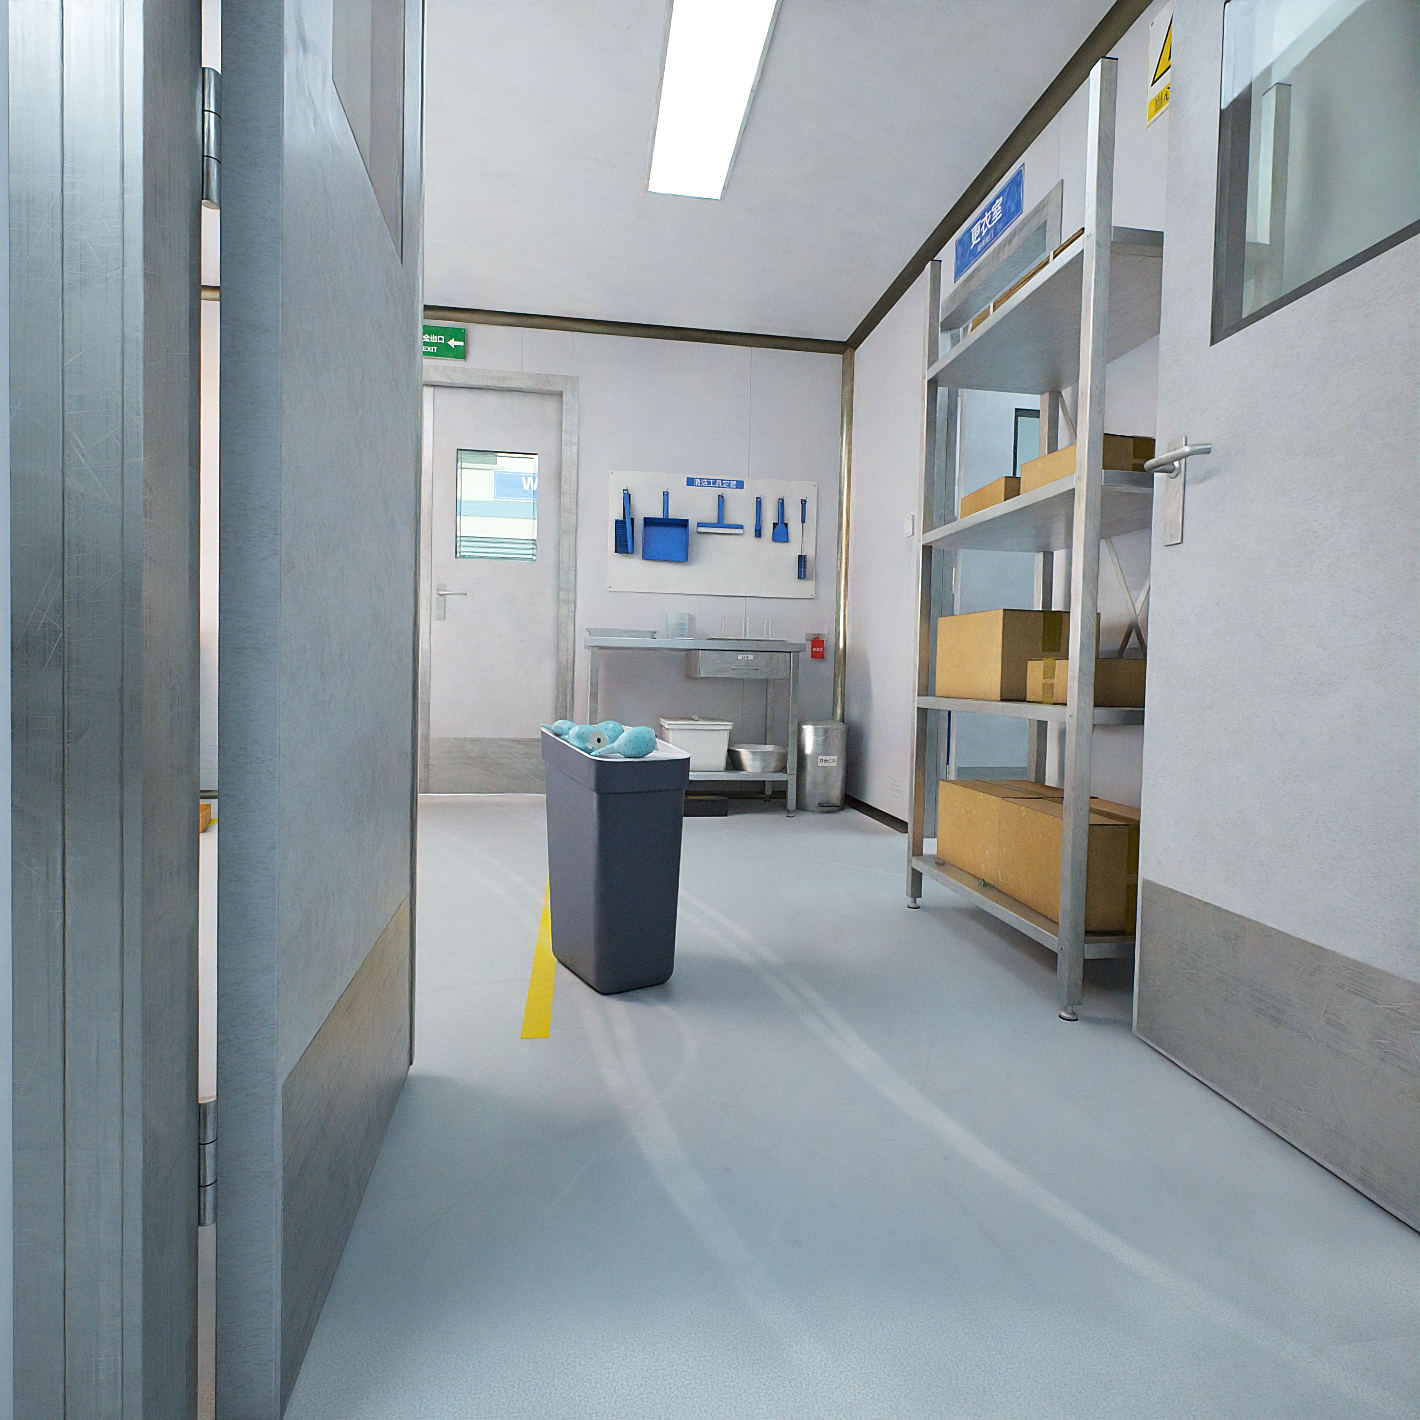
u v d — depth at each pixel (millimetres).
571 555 4205
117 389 530
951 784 2246
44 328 522
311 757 755
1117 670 1697
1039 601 2382
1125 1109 1268
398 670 1173
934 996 1702
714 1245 944
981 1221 997
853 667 4275
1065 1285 895
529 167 2901
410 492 1245
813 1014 1597
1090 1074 1378
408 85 1173
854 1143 1158
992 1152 1144
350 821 907
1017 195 2706
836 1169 1096
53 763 532
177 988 592
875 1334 822
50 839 533
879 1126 1203
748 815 3849
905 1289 883
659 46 2327
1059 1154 1143
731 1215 998
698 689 4335
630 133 2706
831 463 4402
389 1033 1147
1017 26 2227
